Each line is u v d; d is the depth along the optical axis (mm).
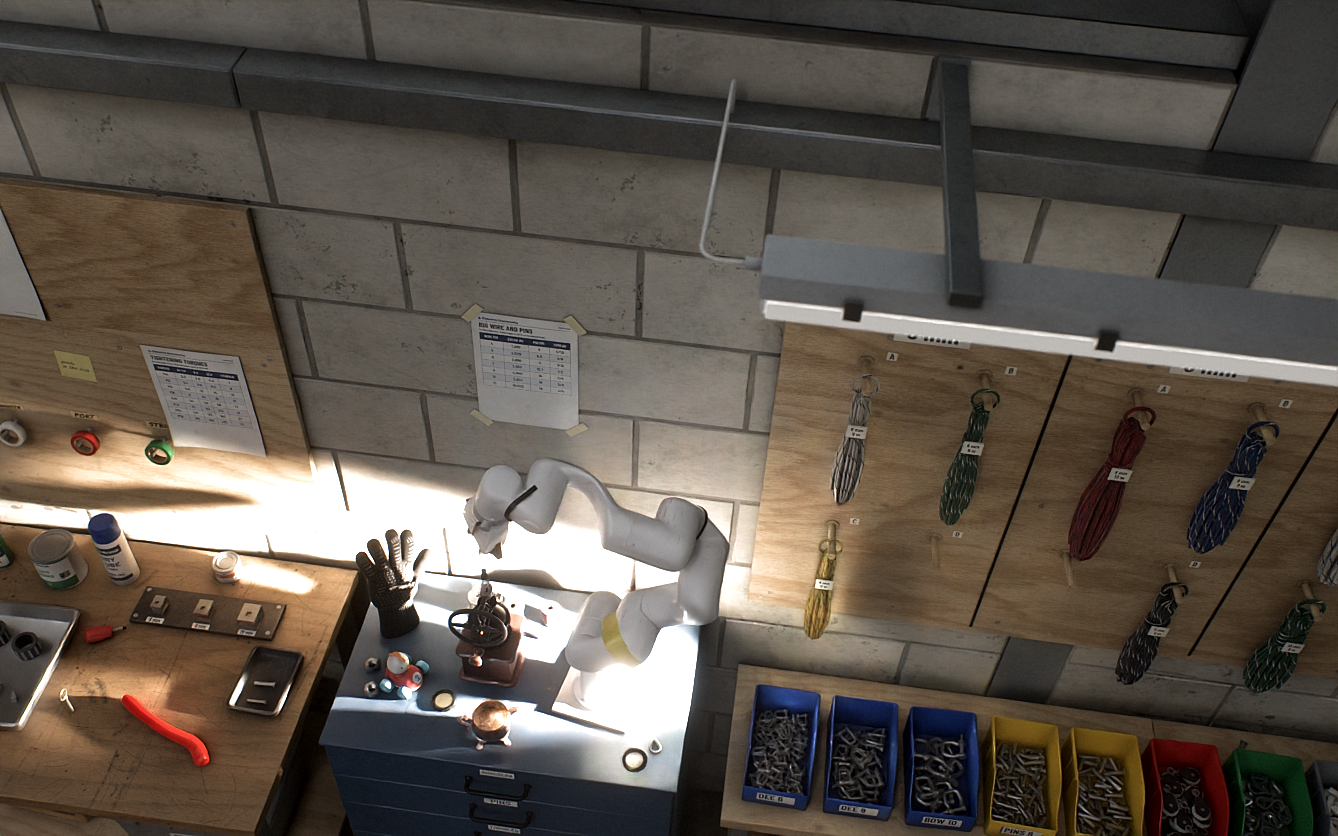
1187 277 2094
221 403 2601
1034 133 1927
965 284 1487
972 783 2797
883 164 1921
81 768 2589
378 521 2865
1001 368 2261
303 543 2966
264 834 2649
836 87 1922
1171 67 1867
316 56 1988
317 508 2826
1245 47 1968
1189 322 1491
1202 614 2694
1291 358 1498
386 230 2239
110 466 2811
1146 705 3004
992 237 2085
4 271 2403
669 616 2400
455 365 2467
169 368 2546
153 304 2422
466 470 2695
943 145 1709
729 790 2819
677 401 2461
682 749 2654
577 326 2346
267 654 2800
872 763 2853
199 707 2703
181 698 2716
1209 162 1892
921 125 1928
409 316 2386
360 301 2374
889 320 1535
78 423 2715
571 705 2702
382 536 2905
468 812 2774
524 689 2739
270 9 1949
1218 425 2293
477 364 2453
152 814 2526
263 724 2681
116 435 2728
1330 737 3004
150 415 2665
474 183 2140
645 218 2147
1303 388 2205
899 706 2995
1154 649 2688
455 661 2781
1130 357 1530
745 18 1900
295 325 2443
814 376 2334
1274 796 2834
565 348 2392
